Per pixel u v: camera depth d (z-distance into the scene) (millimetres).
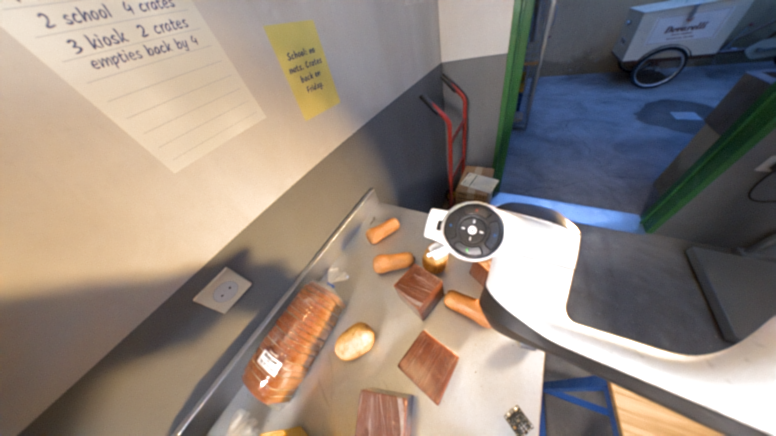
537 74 2050
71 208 239
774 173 794
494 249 217
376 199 855
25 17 187
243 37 360
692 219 1076
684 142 1723
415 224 736
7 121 192
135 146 277
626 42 2506
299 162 529
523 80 2928
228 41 342
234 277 434
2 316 210
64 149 226
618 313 1017
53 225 230
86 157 242
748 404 98
